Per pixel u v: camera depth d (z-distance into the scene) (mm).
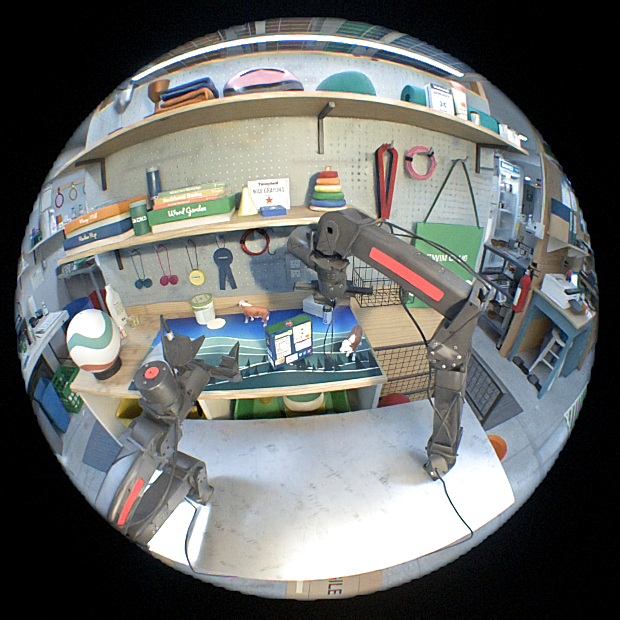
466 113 508
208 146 697
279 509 422
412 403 658
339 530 375
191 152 697
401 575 571
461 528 310
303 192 822
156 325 910
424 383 1405
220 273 899
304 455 542
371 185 829
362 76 476
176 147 677
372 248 356
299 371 695
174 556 262
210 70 536
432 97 487
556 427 1046
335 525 386
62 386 1511
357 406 927
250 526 382
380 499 430
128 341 816
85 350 535
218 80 568
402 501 417
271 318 935
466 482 419
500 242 1923
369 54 628
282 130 702
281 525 389
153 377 321
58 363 1642
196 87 437
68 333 527
